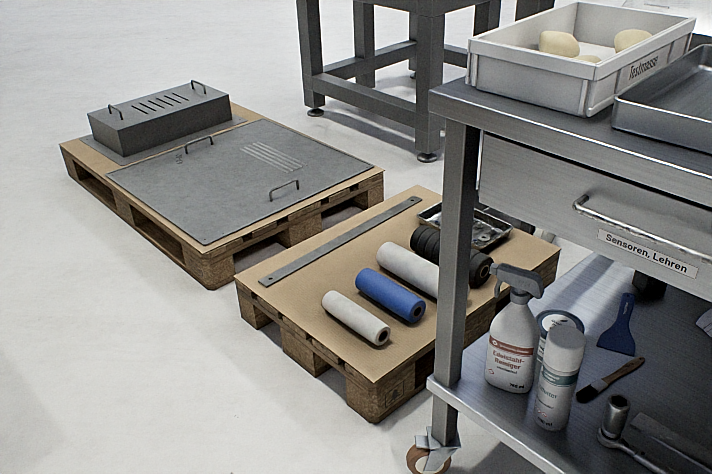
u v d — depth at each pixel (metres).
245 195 2.237
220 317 1.914
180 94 2.801
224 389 1.664
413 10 2.456
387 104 2.782
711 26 0.988
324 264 1.872
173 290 2.036
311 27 2.996
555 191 0.852
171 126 2.643
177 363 1.752
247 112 2.922
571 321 1.273
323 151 2.523
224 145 2.606
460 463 1.445
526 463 1.439
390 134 3.021
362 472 1.434
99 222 2.417
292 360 1.747
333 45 4.317
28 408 1.631
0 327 1.910
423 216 2.047
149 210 2.181
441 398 1.253
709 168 0.695
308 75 3.127
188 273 2.105
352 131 3.067
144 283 2.074
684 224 0.734
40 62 4.218
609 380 1.229
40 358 1.789
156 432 1.551
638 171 0.738
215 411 1.601
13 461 1.493
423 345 1.564
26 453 1.511
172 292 2.028
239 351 1.784
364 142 2.954
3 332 1.890
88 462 1.483
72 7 5.597
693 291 0.759
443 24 2.459
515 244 1.926
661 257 0.772
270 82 3.716
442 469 1.398
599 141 0.764
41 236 2.345
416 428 1.534
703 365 1.266
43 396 1.665
